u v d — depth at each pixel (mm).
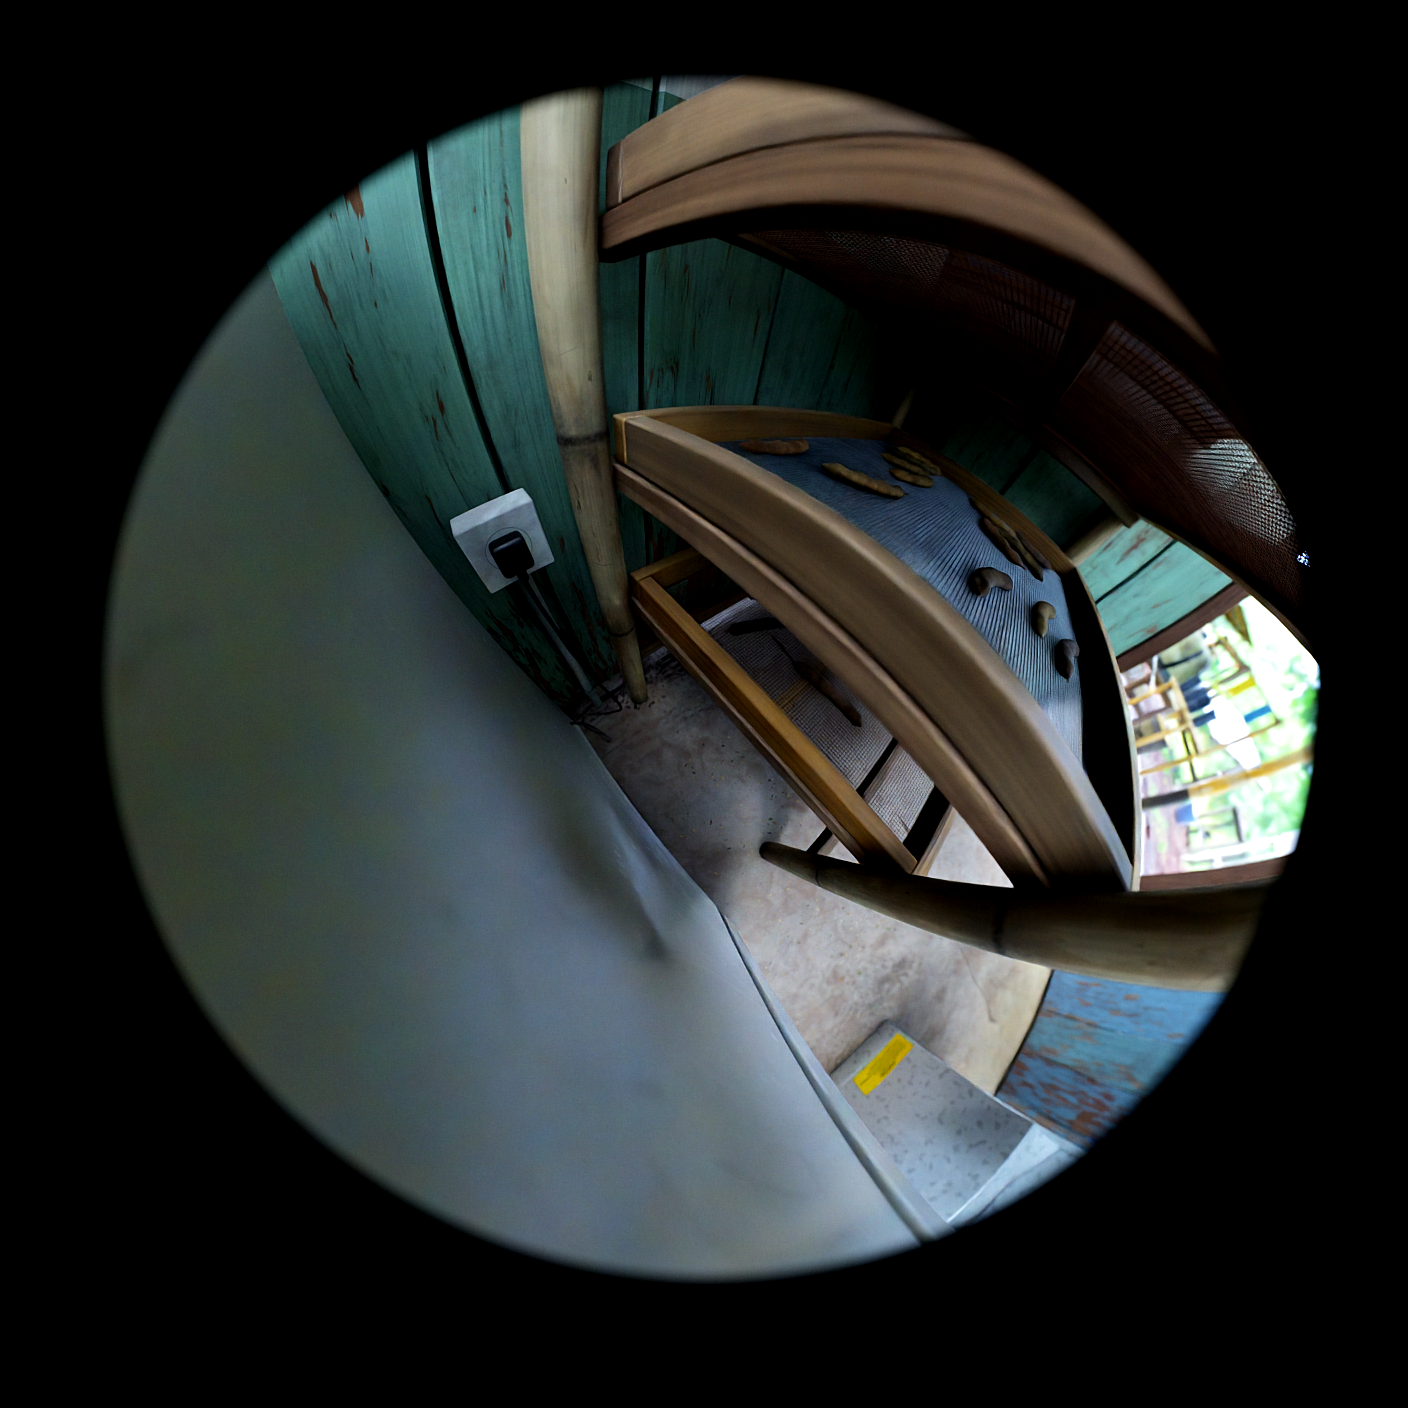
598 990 63
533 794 146
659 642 573
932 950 453
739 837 578
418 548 154
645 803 590
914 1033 335
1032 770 86
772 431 277
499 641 352
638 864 246
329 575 51
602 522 250
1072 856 72
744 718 332
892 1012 375
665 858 414
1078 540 270
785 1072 81
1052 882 87
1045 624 169
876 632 130
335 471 58
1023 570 259
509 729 176
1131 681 1039
